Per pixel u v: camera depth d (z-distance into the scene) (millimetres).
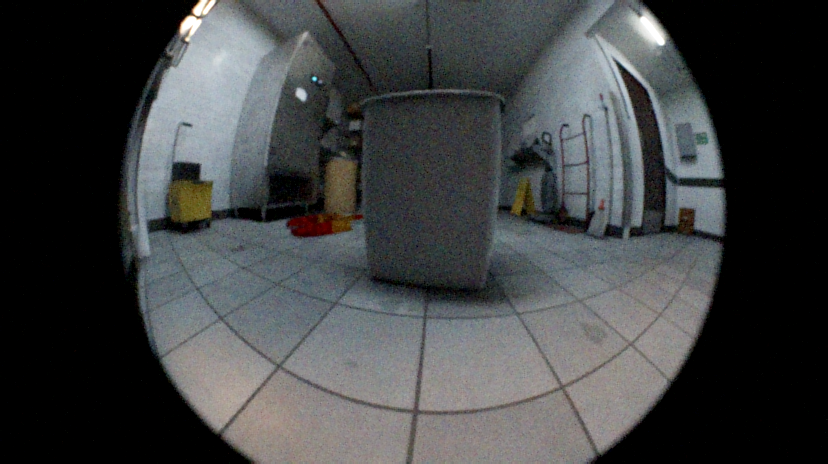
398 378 158
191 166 445
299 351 163
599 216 842
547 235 1022
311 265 486
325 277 425
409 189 400
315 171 1638
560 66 1140
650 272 229
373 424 81
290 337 184
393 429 78
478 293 392
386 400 119
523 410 83
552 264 529
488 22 1128
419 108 369
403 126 382
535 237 975
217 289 196
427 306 342
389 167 401
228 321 138
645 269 265
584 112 1044
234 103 822
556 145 1654
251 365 91
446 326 276
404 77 2579
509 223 1564
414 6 996
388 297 370
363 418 86
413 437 68
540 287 383
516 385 126
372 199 420
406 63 2165
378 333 248
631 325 114
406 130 382
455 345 225
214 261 299
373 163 407
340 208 1824
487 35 1366
